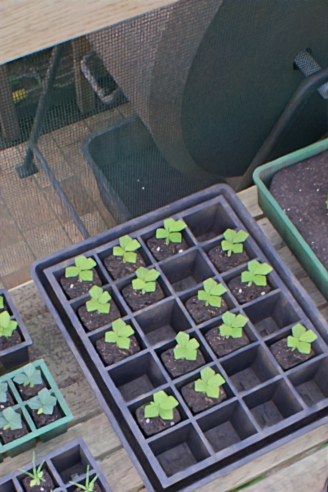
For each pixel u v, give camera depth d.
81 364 0.739
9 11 0.565
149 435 0.723
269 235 0.872
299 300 0.784
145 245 0.798
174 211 0.825
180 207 0.824
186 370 0.748
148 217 0.812
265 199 0.847
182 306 0.769
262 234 0.805
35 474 0.673
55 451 0.705
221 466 0.754
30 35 0.595
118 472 0.753
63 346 0.808
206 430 0.763
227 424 0.770
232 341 0.763
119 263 0.797
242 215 0.821
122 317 0.786
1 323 0.736
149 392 0.729
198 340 0.760
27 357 0.791
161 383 0.755
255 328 0.816
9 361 0.779
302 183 0.847
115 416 0.772
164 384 0.748
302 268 0.855
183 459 0.754
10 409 0.696
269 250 0.799
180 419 0.726
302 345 0.736
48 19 0.589
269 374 0.763
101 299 0.743
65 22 0.600
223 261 0.801
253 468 0.757
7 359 0.771
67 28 0.606
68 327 0.814
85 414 0.778
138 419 0.726
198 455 0.740
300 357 0.756
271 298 0.784
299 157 0.855
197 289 0.782
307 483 0.751
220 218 0.838
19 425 0.692
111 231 0.804
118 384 0.779
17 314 0.764
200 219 0.835
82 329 0.756
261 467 0.757
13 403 0.732
